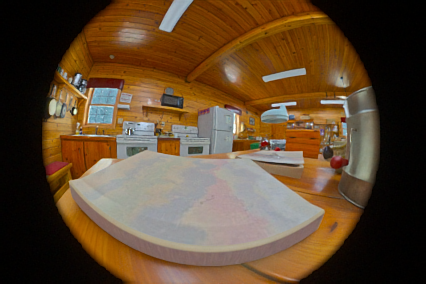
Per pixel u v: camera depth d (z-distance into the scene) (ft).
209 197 0.236
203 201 0.217
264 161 0.707
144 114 6.648
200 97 9.915
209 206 0.199
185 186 0.283
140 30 2.432
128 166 0.338
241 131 14.135
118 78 4.821
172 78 7.834
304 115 11.319
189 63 6.456
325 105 8.226
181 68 7.073
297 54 3.436
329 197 0.183
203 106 10.219
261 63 5.622
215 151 8.129
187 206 0.192
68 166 1.276
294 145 1.209
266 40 3.384
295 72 5.049
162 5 1.331
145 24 2.158
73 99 1.955
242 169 0.455
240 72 7.344
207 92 10.435
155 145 5.440
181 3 1.403
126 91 5.499
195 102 9.588
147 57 4.962
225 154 1.339
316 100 8.148
